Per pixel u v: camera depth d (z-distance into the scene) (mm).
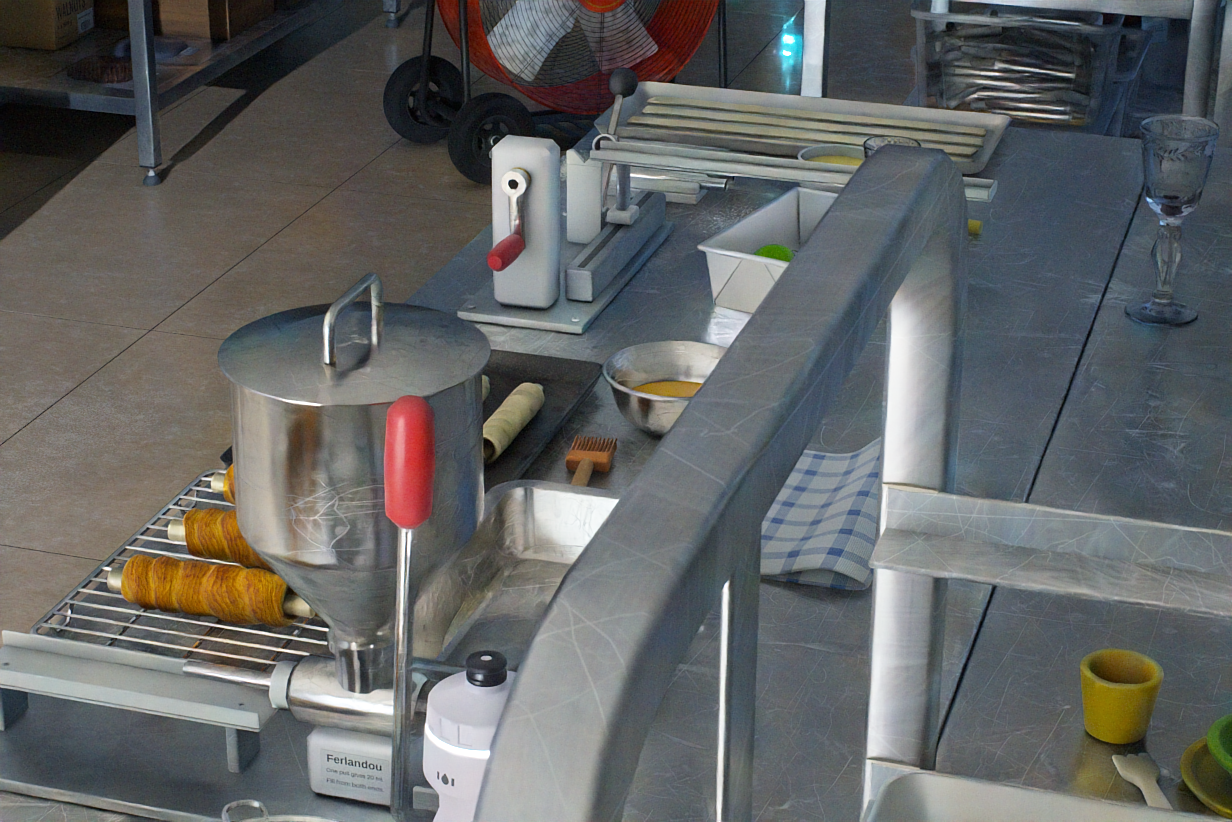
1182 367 2491
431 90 5925
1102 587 866
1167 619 2007
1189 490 2229
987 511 893
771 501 609
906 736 941
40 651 1827
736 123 3217
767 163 2676
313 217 5454
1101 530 883
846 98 6327
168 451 4327
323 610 1655
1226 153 3134
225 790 1743
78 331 4832
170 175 5710
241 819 1557
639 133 3142
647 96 3321
